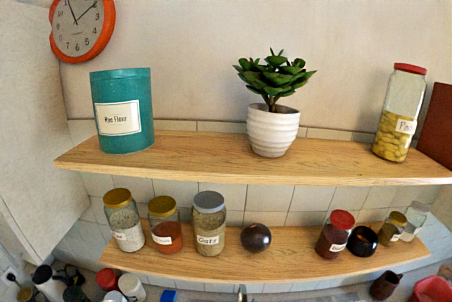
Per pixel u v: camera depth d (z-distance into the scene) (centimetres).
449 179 33.1
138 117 36.3
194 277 47.0
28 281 65.2
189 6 40.2
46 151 44.4
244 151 41.6
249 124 37.4
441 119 39.7
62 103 49.3
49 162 45.7
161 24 42.0
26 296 55.0
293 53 44.6
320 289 89.1
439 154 40.5
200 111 51.5
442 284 64.2
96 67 46.1
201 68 46.8
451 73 41.7
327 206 63.3
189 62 46.2
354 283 89.0
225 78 47.8
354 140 52.9
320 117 51.2
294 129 35.8
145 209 65.4
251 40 43.7
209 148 42.2
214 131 52.9
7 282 52.3
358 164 38.1
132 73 32.4
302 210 63.9
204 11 40.8
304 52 44.3
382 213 65.4
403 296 74.5
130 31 42.5
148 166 33.6
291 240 60.4
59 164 33.2
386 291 71.2
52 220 45.7
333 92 48.2
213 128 52.6
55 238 46.0
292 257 53.9
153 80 48.1
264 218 65.5
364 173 34.4
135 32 42.6
